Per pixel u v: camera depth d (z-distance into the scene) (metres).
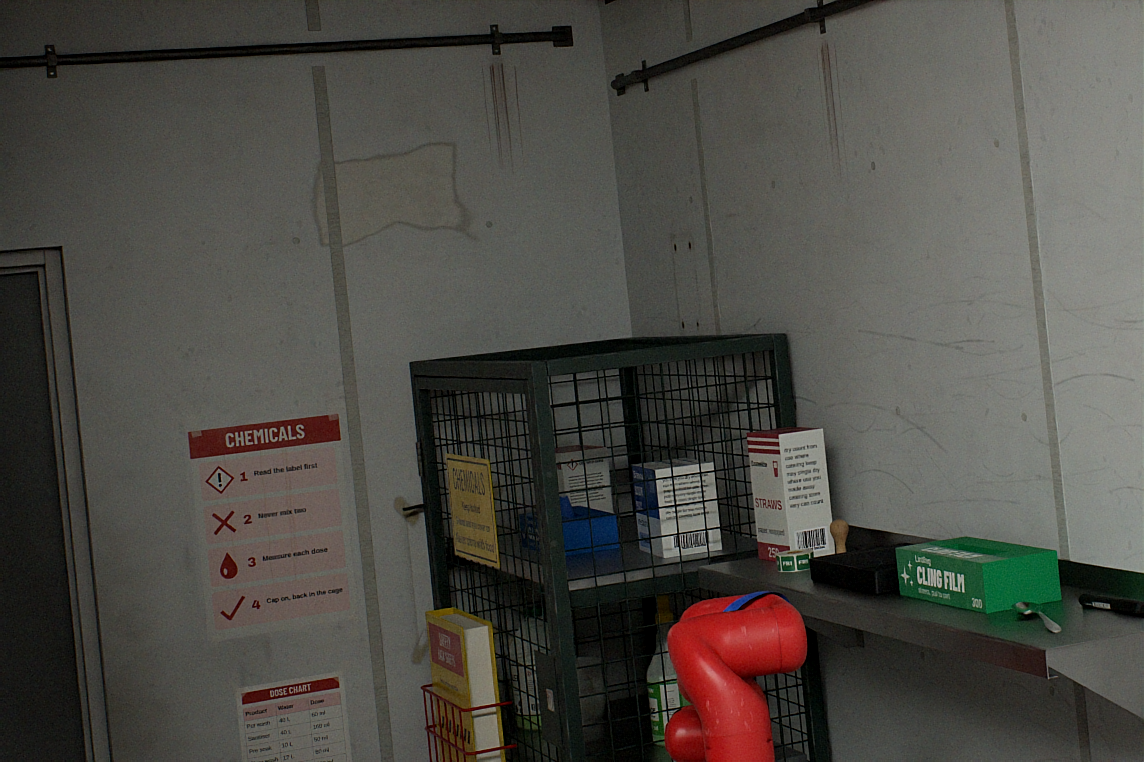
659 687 4.002
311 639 4.307
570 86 4.586
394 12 4.434
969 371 3.263
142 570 4.178
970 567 2.934
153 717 4.175
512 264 4.515
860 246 3.566
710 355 3.761
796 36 3.720
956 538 3.174
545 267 4.545
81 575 4.173
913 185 3.374
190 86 4.257
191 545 4.219
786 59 3.766
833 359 3.702
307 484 4.316
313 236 4.345
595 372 4.581
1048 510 3.086
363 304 4.381
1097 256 2.907
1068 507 3.035
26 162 4.123
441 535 4.322
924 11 3.290
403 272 4.418
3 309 4.195
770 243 3.902
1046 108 2.992
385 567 4.376
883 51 3.426
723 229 4.098
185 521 4.216
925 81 3.307
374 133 4.406
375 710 4.354
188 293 4.238
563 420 4.546
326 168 4.359
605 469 4.322
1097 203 2.895
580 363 3.661
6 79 4.115
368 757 4.344
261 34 4.319
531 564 3.845
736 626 2.648
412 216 4.431
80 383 4.146
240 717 4.241
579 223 4.581
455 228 4.467
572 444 4.552
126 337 4.185
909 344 3.436
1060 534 3.056
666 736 2.951
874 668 3.664
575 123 4.587
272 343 4.301
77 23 4.173
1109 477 2.930
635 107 4.473
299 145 4.341
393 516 4.387
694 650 2.604
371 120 4.404
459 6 4.492
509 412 4.458
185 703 4.201
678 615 4.418
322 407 4.337
